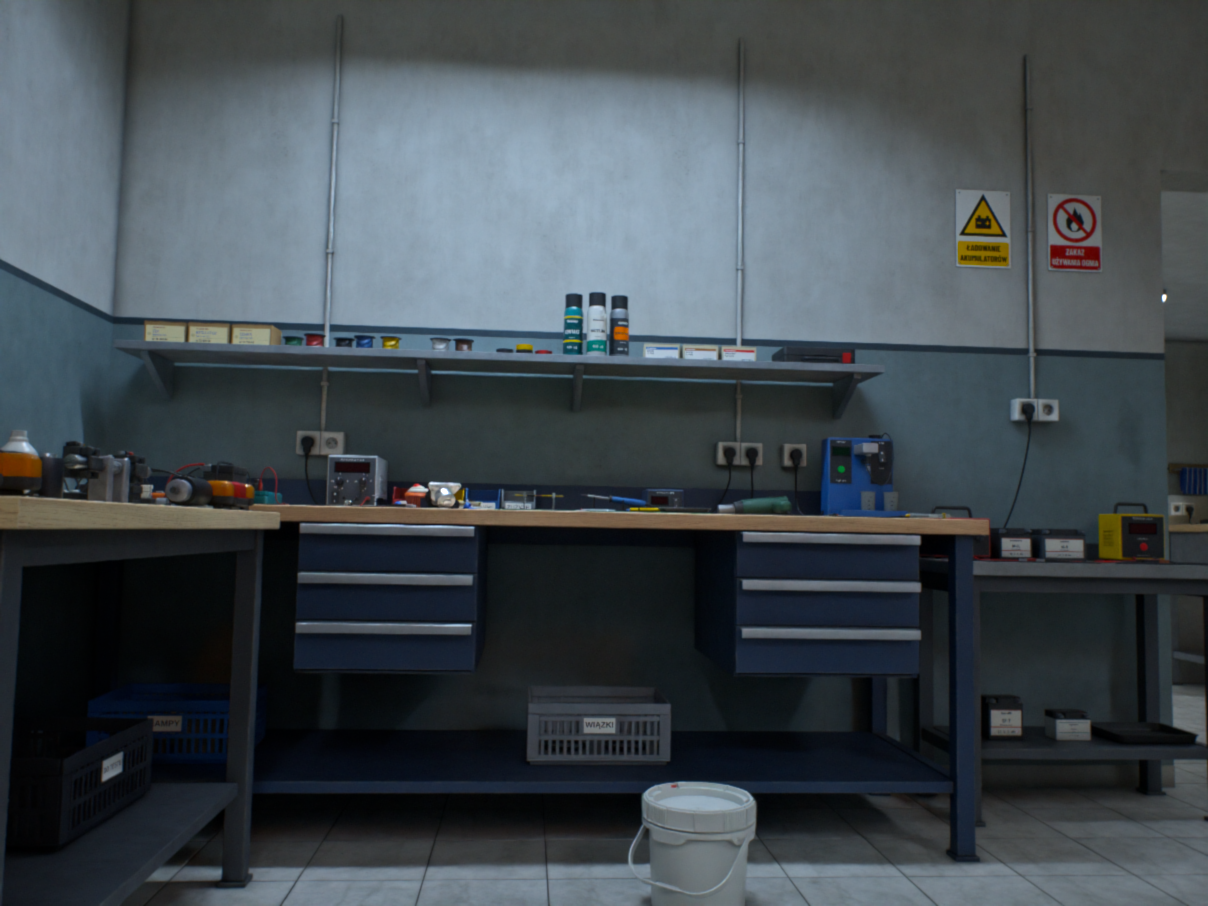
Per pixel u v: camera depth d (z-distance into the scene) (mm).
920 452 3411
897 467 3401
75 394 2980
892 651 2606
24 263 2662
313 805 2971
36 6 2691
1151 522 3227
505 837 2700
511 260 3349
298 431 3207
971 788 2595
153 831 1935
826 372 3162
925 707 3249
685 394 3362
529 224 3363
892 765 2783
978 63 3531
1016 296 3479
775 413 3381
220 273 3270
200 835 2665
